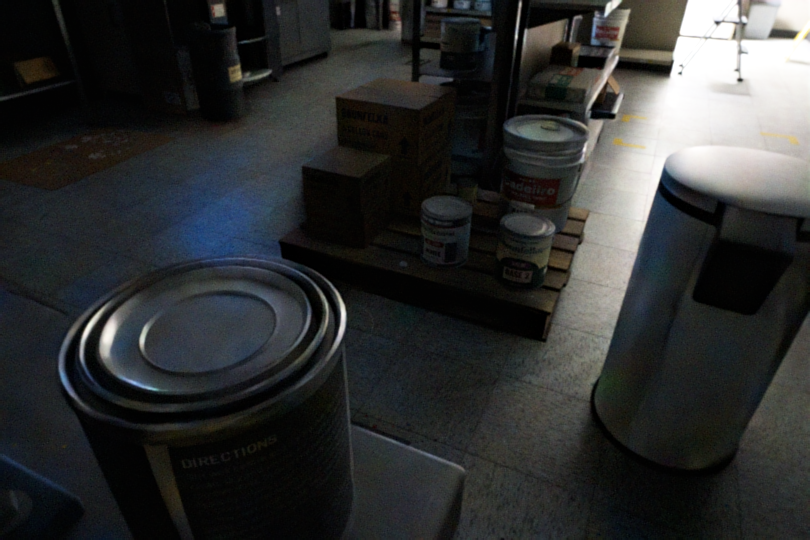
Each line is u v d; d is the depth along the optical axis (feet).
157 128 11.037
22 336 1.035
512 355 5.315
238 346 0.539
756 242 2.855
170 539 0.536
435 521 0.725
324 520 0.616
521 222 5.494
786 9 21.008
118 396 0.461
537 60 8.326
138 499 0.510
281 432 0.493
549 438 4.455
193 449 0.458
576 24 16.428
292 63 16.385
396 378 5.023
